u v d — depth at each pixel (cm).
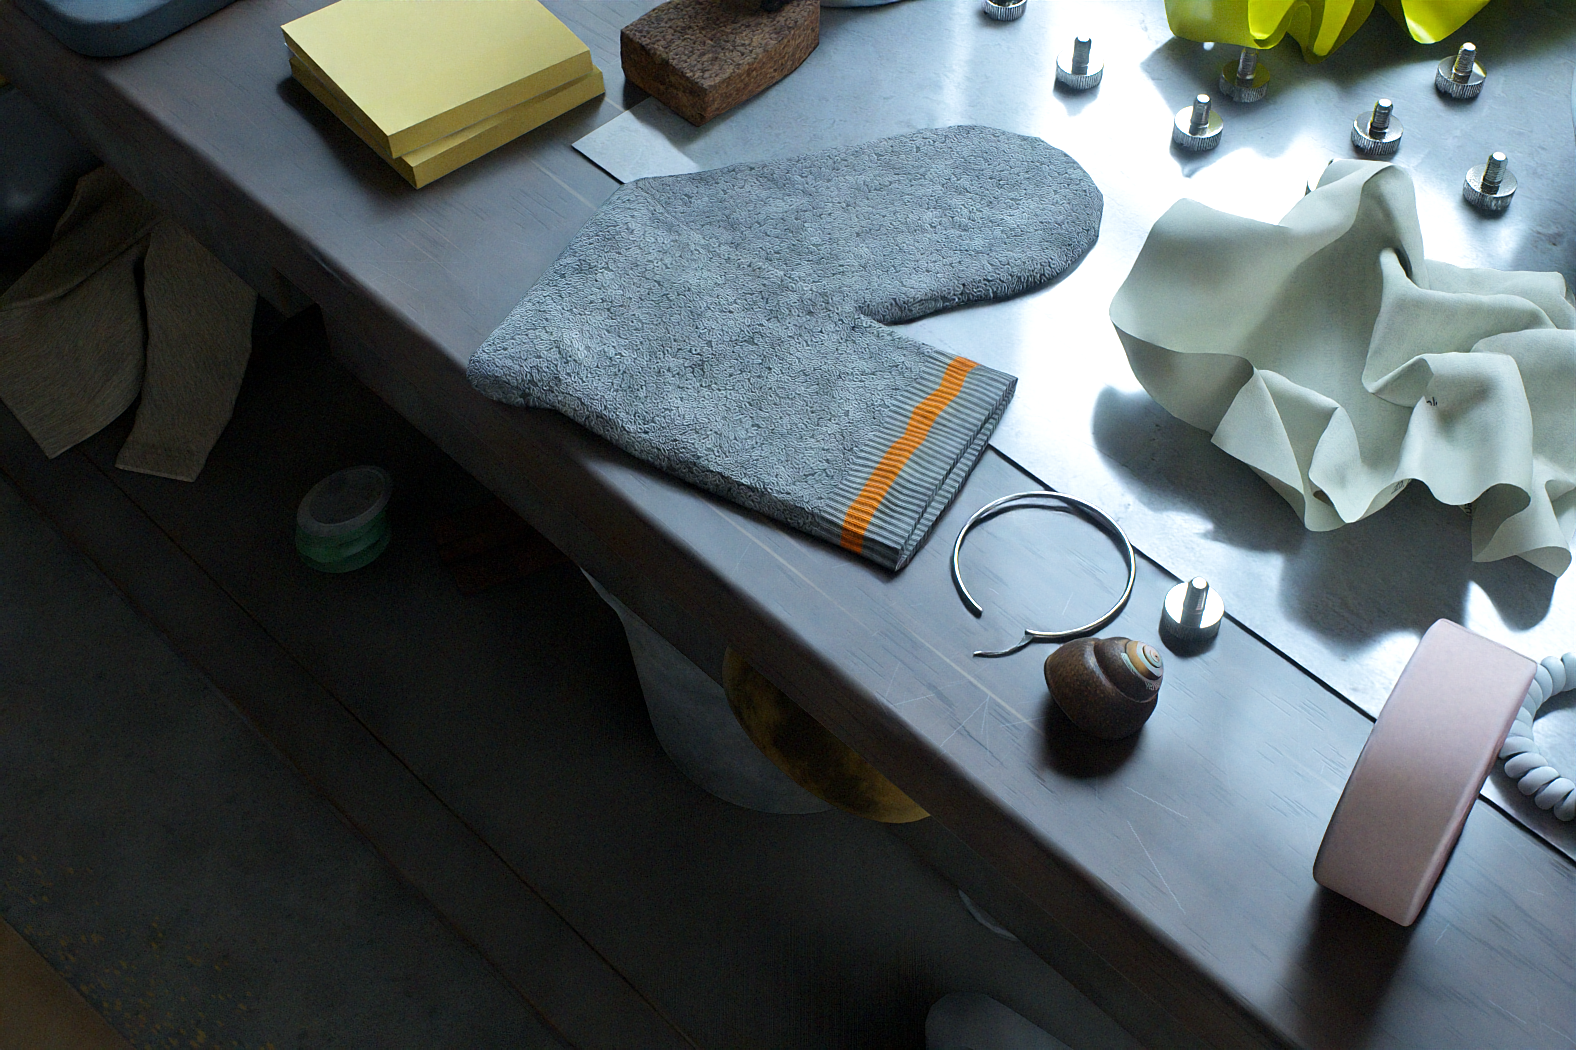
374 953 149.3
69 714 162.4
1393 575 58.3
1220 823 53.5
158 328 154.8
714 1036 123.5
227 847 154.9
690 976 125.9
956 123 70.6
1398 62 72.5
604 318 62.4
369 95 69.1
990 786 54.2
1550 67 72.3
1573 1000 50.3
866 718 56.3
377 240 67.3
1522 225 67.3
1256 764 54.6
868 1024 123.9
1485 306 60.1
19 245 163.4
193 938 150.1
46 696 163.5
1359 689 55.9
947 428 61.0
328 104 71.3
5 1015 145.8
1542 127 70.3
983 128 69.3
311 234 67.5
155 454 152.0
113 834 155.6
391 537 147.6
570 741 136.6
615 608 117.1
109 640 166.9
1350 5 70.6
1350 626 57.2
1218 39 71.3
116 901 152.1
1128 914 52.0
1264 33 70.1
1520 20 74.0
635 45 70.7
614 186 68.9
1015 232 66.1
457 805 133.6
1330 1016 50.1
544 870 130.6
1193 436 61.6
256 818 156.4
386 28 71.5
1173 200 68.1
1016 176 67.8
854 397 61.8
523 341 61.8
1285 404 60.0
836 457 60.3
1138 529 59.4
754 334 62.8
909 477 59.8
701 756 130.1
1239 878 52.4
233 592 144.5
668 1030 123.7
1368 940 51.3
